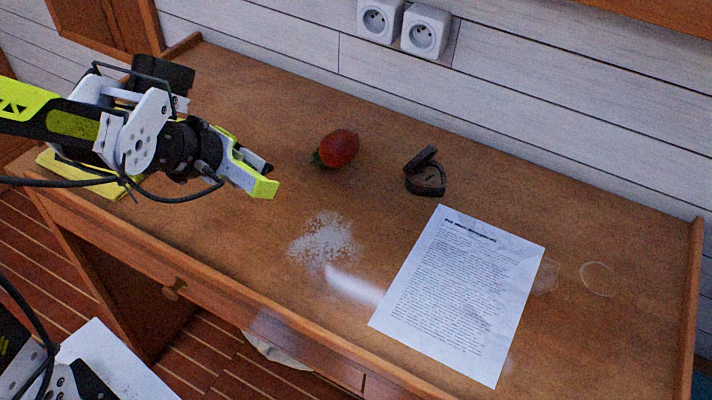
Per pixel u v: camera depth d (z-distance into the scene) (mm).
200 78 949
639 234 749
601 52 675
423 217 746
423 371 585
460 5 728
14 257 1536
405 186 782
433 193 767
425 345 607
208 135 555
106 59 1272
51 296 1454
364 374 631
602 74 694
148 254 694
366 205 756
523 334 625
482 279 677
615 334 632
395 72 864
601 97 716
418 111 895
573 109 752
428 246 709
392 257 694
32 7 1282
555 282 681
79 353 570
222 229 709
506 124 824
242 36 984
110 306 1080
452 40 772
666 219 774
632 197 797
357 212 745
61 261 1538
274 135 851
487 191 791
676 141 704
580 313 650
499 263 697
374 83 902
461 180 804
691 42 613
